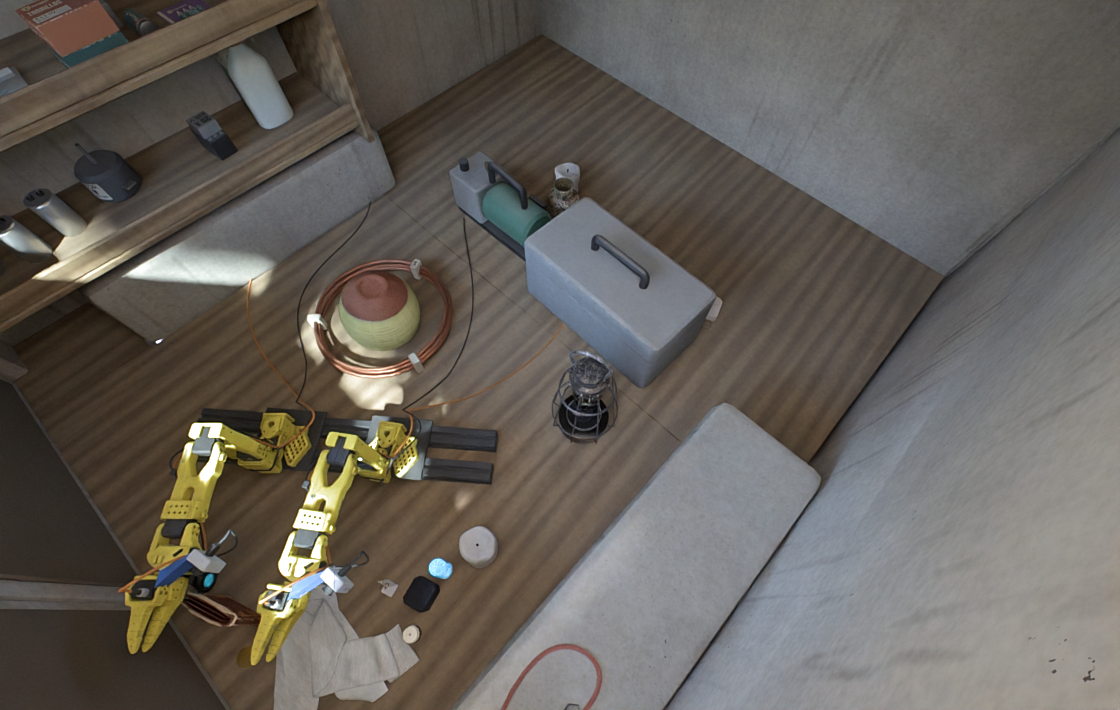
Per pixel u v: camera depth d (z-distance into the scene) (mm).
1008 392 493
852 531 658
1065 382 386
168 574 705
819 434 1172
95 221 1059
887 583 433
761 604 753
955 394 682
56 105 792
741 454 936
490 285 1332
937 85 1119
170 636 905
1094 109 972
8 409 1043
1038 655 215
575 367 931
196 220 1145
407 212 1436
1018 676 217
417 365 1179
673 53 1518
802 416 1191
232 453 923
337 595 990
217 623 865
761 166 1563
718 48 1411
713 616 813
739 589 836
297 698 911
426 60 1568
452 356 1234
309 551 1025
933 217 1310
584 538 1052
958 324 952
